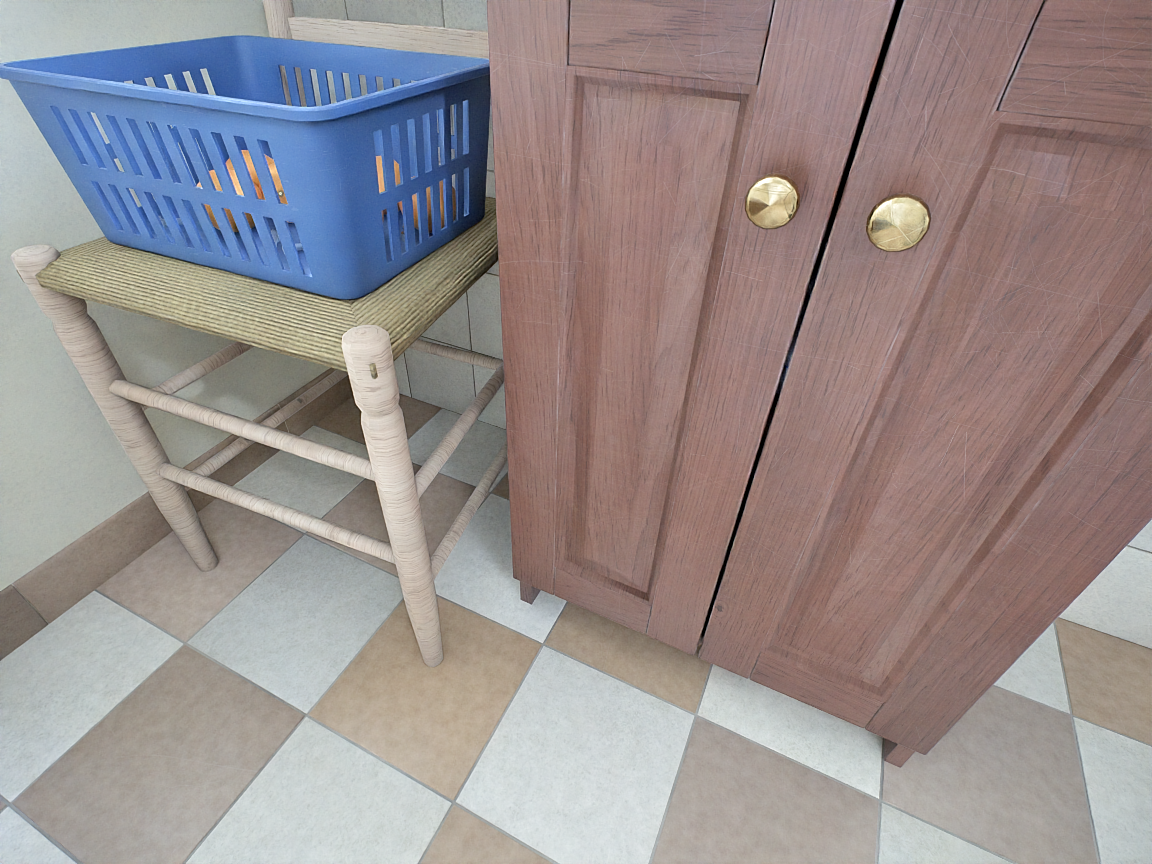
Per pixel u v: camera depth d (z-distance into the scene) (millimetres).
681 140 369
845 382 408
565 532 654
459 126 551
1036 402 365
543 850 580
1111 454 360
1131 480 364
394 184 491
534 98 393
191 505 763
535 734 665
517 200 441
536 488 621
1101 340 335
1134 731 686
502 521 910
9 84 574
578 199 427
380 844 580
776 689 634
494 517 916
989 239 331
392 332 470
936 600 487
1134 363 330
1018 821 611
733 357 435
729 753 655
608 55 359
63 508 734
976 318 353
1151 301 317
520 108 400
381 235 498
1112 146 290
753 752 657
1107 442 358
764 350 421
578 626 772
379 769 632
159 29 675
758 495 497
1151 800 630
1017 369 358
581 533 636
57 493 722
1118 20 261
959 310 357
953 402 386
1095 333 333
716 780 633
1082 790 636
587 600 697
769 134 344
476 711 683
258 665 719
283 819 594
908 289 358
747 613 586
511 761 642
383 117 453
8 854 565
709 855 580
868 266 361
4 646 714
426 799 611
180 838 579
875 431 427
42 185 620
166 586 802
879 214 316
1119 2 258
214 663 720
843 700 597
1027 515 405
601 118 386
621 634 765
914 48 296
